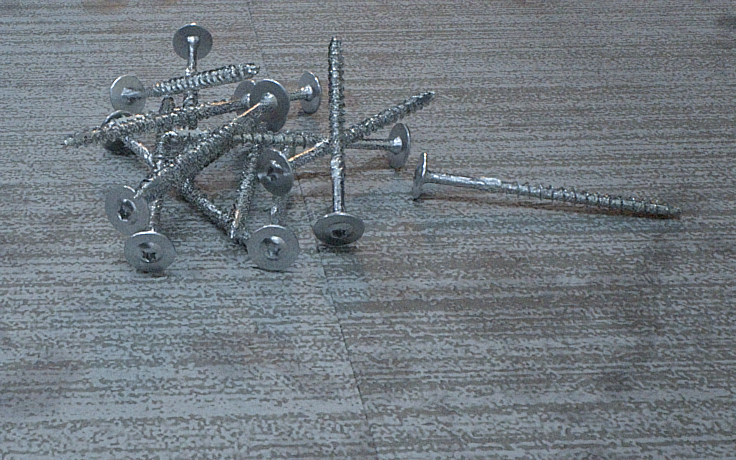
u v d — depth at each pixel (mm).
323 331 372
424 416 335
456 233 424
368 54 571
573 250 413
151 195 399
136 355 361
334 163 423
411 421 333
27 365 357
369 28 602
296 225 429
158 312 381
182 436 328
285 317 378
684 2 632
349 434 329
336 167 421
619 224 428
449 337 368
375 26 604
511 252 412
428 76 548
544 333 370
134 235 388
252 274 401
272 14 620
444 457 320
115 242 420
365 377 351
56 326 375
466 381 349
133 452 323
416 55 570
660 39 586
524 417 335
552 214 435
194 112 451
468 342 366
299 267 404
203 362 358
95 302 387
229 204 443
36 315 380
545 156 476
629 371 353
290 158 427
